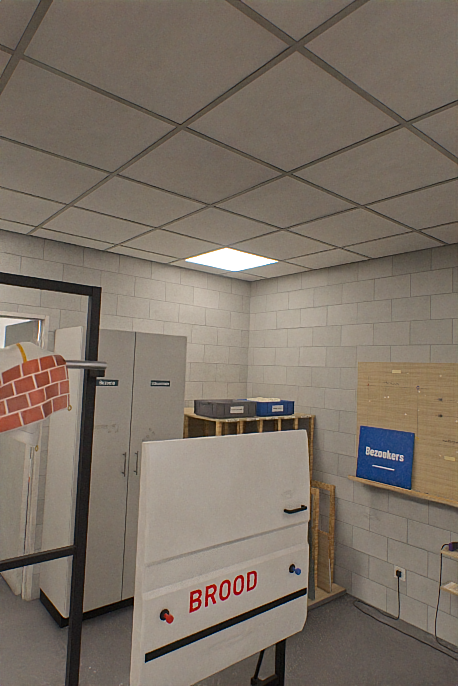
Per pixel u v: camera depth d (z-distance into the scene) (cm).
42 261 343.3
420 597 316.8
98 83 151.8
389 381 341.2
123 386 324.2
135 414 329.7
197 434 427.6
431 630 309.3
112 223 301.0
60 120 175.8
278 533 228.7
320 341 401.5
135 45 133.2
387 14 118.0
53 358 162.3
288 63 138.3
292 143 186.5
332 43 129.1
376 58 134.5
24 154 206.0
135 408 329.8
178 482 192.1
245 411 354.2
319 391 398.4
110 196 253.1
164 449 190.3
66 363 166.5
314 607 337.0
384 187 226.3
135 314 391.9
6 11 122.1
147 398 336.3
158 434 341.5
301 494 239.3
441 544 308.4
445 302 318.2
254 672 262.4
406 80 143.9
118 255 383.1
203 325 438.0
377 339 357.7
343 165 204.2
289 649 285.5
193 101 159.9
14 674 252.7
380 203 247.5
